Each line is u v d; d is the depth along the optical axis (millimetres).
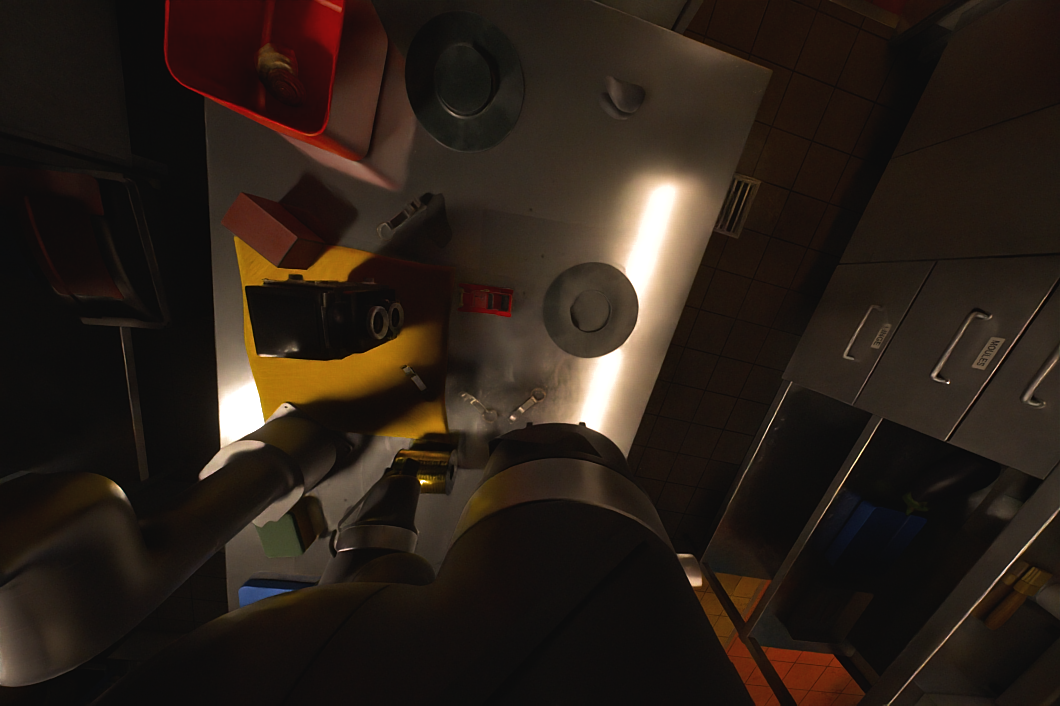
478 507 86
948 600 727
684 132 383
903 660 776
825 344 1168
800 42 1105
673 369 1450
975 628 711
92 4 818
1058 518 621
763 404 1534
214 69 299
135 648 1646
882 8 1088
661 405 1502
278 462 396
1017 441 692
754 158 1206
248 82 330
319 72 342
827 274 1359
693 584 90
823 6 1078
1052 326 681
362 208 387
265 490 371
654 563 65
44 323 1048
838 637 1224
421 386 456
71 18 790
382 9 332
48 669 215
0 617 194
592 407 487
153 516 290
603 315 440
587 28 347
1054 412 655
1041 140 758
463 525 85
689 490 1664
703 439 1574
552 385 472
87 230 712
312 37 333
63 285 755
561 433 113
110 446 1191
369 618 52
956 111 936
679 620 53
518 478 88
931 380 855
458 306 429
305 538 505
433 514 529
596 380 474
